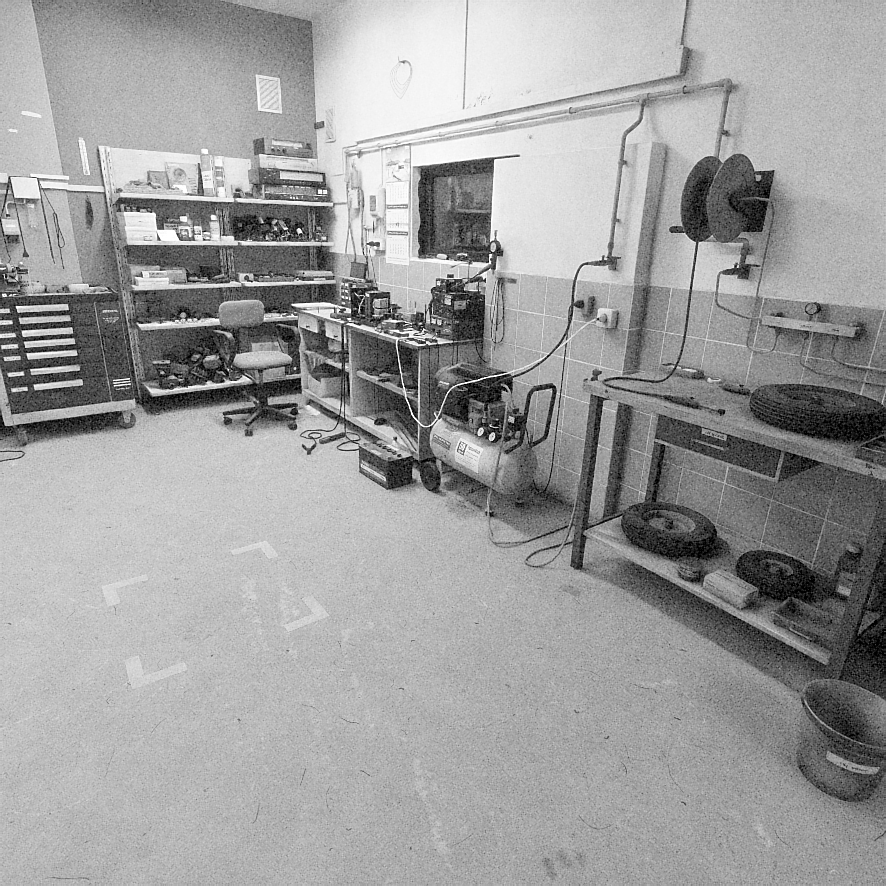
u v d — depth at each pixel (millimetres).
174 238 4364
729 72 2279
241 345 4452
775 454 1838
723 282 2448
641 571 2651
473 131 3503
